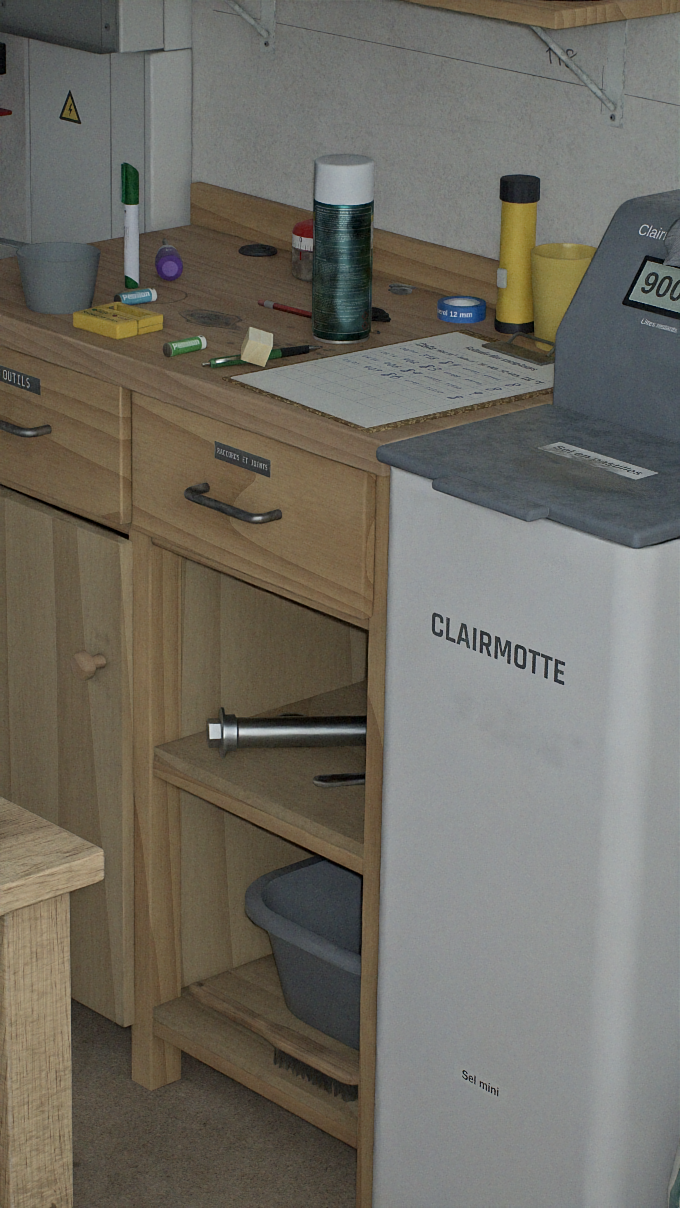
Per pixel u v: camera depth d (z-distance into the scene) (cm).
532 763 274.3
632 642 263.0
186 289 343.5
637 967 273.8
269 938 356.0
